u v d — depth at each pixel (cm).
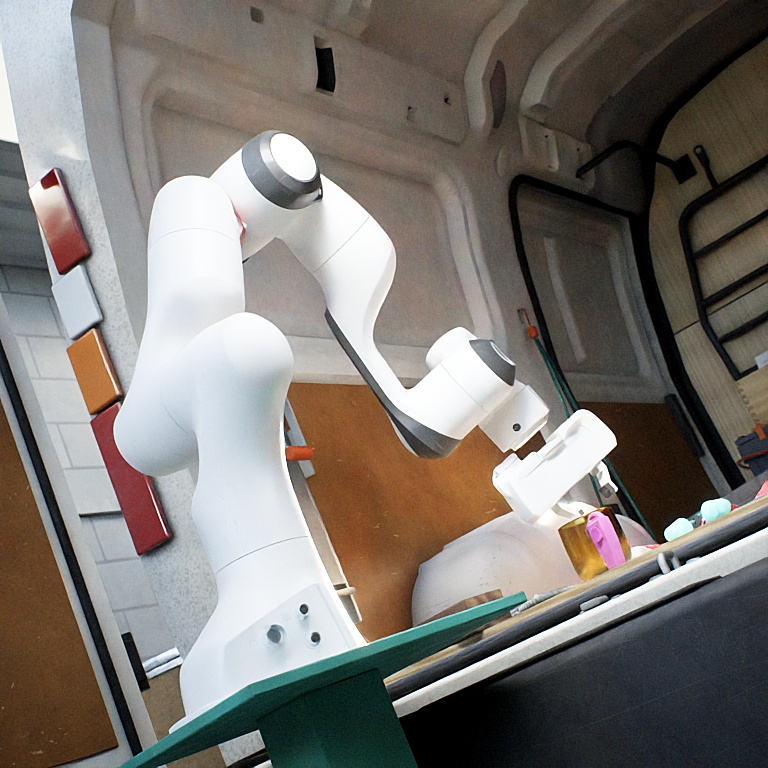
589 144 366.8
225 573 135.1
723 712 126.1
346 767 127.4
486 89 311.8
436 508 241.2
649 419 362.0
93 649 163.5
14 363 176.7
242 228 159.9
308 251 170.0
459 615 127.7
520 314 312.7
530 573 211.1
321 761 127.1
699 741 127.3
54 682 156.9
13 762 148.3
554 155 345.5
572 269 366.5
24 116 205.1
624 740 131.5
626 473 328.5
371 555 216.2
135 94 213.9
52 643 159.3
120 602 561.8
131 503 189.1
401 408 175.7
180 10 222.6
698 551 146.2
